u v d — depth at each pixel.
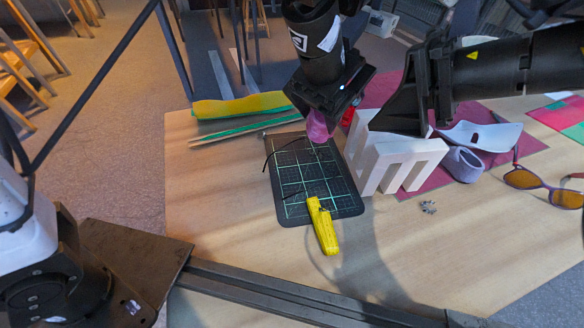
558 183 0.510
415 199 0.470
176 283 0.325
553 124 0.654
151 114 1.846
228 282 0.325
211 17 3.515
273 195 0.464
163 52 2.630
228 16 3.571
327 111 0.317
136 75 2.259
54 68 2.194
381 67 2.533
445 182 0.502
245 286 0.323
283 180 0.491
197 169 0.507
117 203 1.290
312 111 0.392
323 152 0.551
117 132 1.689
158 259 0.331
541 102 0.736
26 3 2.984
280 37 3.044
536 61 0.190
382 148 0.382
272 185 0.481
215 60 2.529
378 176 0.419
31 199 0.182
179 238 0.401
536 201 0.476
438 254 0.395
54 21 3.185
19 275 0.186
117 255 0.334
